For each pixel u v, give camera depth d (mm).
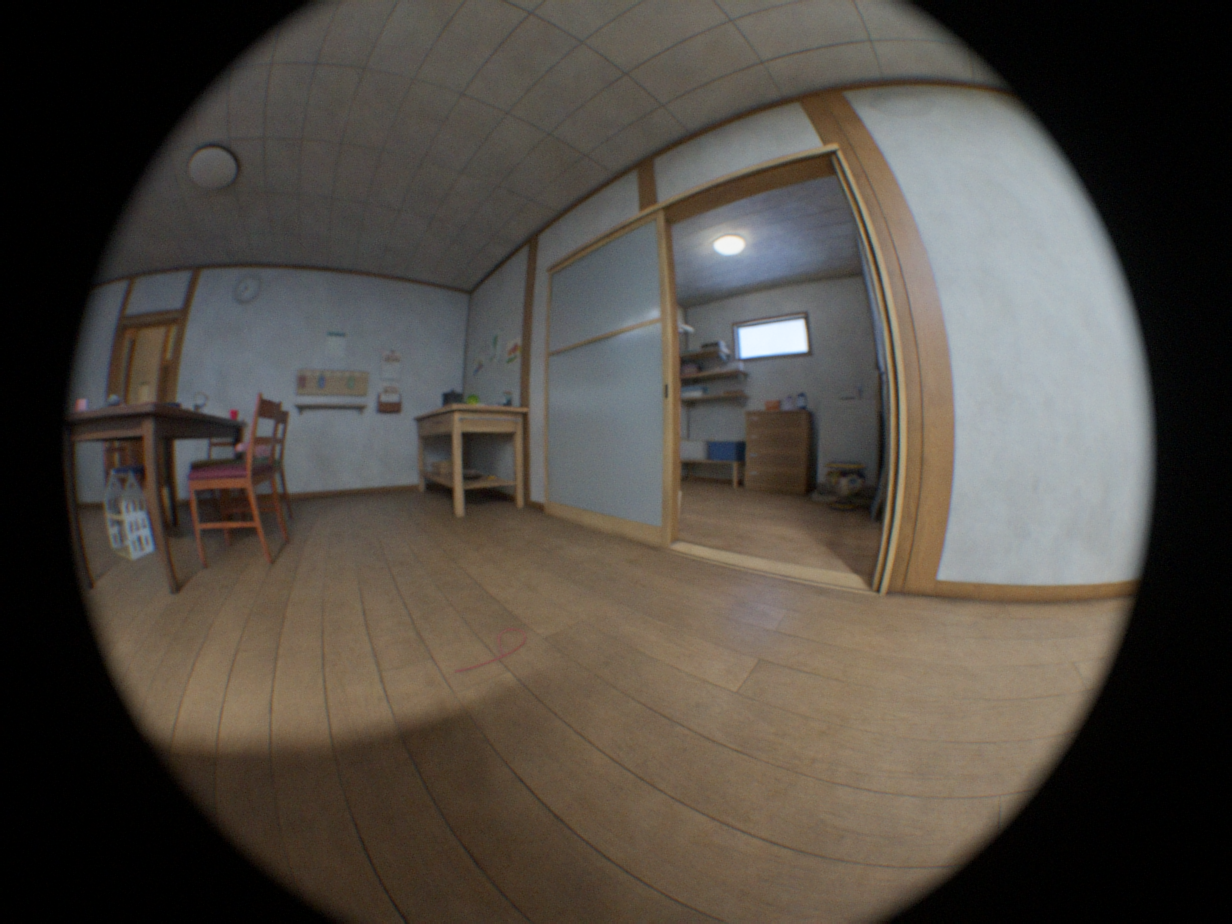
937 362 713
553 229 2269
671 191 1457
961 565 647
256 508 853
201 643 276
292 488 2195
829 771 281
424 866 121
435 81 705
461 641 749
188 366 1158
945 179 459
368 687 478
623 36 590
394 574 1112
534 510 2473
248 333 1680
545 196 1942
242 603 554
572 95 998
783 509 2363
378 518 1941
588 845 220
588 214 1960
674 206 1441
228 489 1249
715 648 744
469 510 2390
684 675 645
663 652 747
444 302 3307
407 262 2582
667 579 1224
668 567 1349
